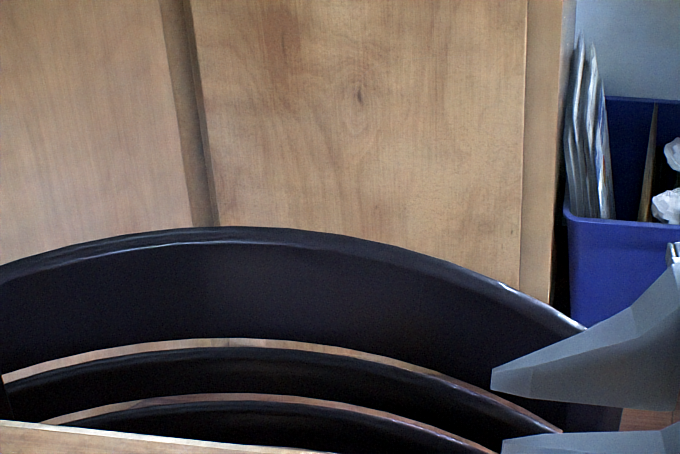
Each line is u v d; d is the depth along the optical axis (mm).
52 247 1865
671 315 640
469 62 1768
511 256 1949
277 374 1097
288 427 1125
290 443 1134
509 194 1885
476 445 2136
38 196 1811
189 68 1864
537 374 649
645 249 2003
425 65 1781
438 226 1937
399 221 1942
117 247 1039
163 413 1124
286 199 1950
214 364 1096
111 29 1743
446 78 1788
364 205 1935
